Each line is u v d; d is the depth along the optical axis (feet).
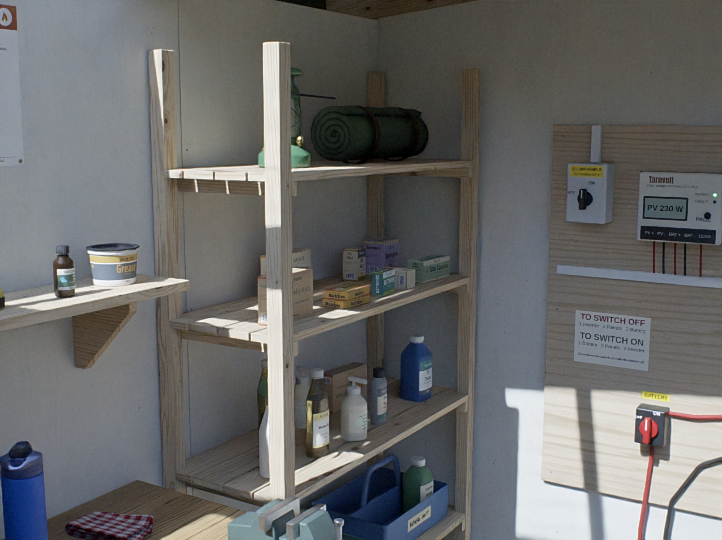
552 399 8.530
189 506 6.199
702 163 7.528
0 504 5.667
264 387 6.700
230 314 6.868
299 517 5.114
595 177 7.782
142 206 6.512
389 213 9.286
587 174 7.815
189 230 6.957
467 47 8.585
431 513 8.648
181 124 6.785
